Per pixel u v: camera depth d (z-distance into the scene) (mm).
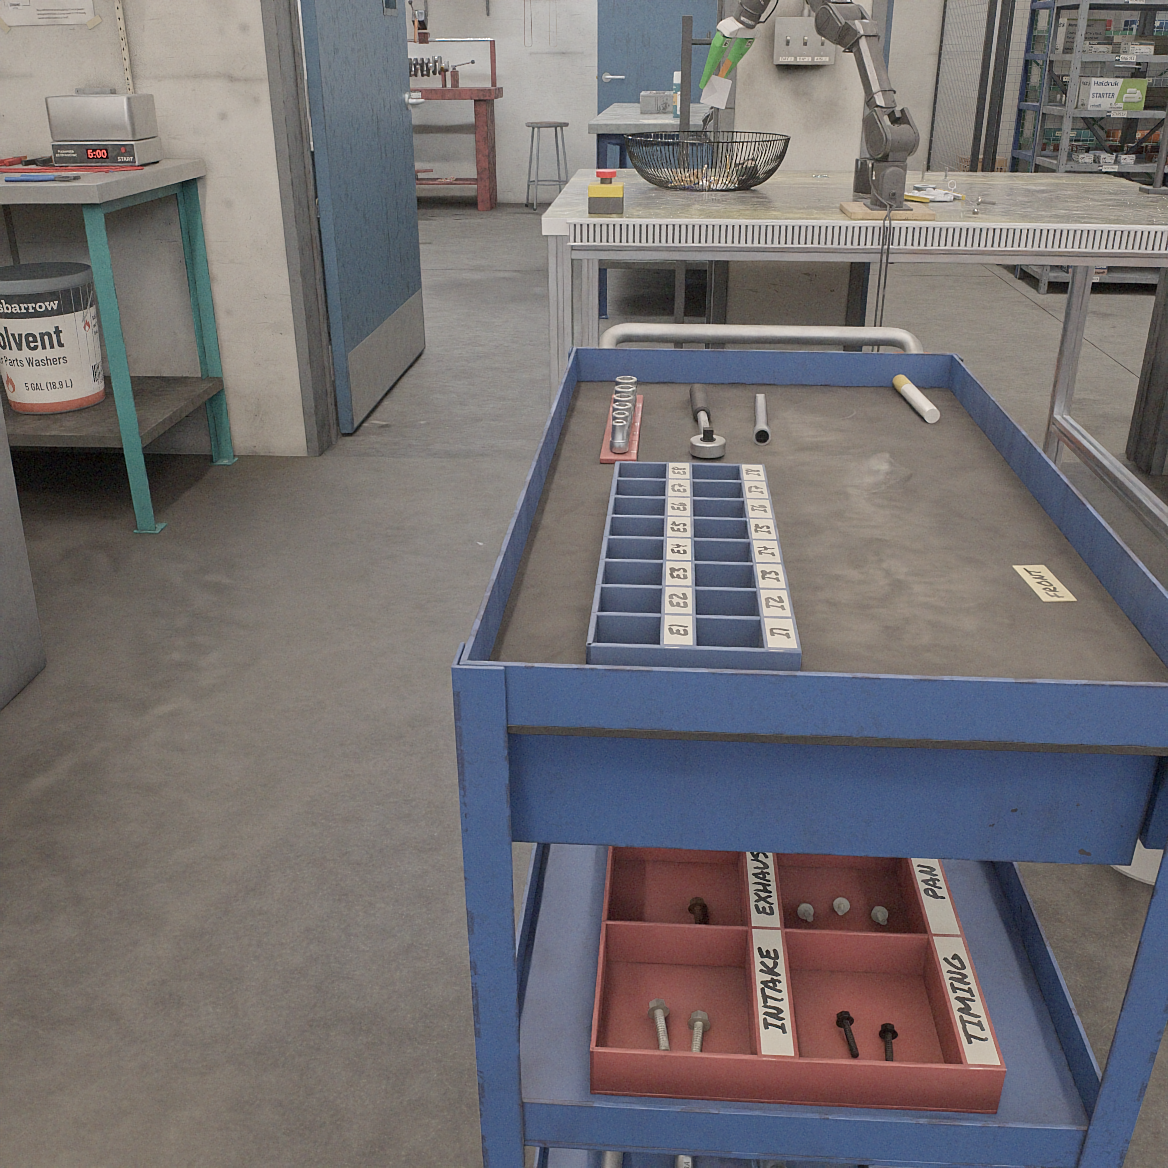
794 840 712
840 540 901
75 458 3652
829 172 3037
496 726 653
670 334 1375
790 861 1064
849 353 1297
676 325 1376
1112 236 2126
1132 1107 743
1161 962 690
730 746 687
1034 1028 891
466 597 2711
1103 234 2126
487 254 7263
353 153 3738
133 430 2963
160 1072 1445
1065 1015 868
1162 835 704
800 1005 910
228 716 2229
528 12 9111
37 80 3231
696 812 709
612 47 8507
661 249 2239
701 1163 1172
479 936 719
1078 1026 842
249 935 1675
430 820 1927
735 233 2169
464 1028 1514
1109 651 733
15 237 3427
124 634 2543
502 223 8572
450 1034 1505
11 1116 1381
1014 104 9133
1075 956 1628
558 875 1063
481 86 9371
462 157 9618
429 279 6475
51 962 1621
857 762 685
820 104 3116
